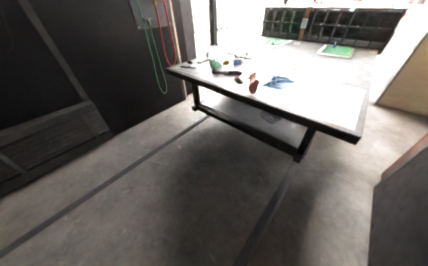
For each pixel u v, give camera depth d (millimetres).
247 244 916
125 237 955
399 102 1952
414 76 1768
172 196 1151
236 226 993
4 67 967
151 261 866
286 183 1213
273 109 920
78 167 1364
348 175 1266
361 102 928
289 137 1268
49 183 1247
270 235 953
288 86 1094
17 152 1103
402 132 1655
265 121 1437
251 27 7813
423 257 586
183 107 2099
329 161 1376
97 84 1370
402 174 936
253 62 1538
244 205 1093
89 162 1404
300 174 1279
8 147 1052
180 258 874
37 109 1149
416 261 603
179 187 1205
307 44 2096
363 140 1571
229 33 6546
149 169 1337
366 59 1562
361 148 1488
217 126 1776
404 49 2121
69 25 1104
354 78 1203
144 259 873
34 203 1125
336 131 755
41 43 1041
